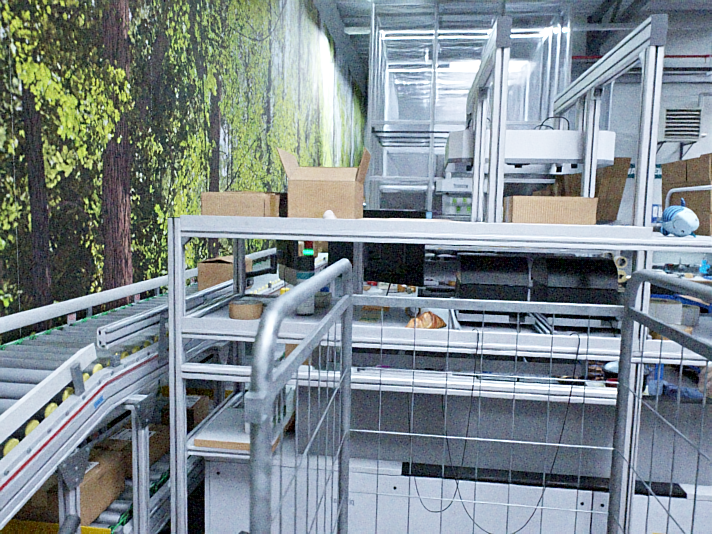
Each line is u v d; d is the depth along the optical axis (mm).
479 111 2064
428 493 1783
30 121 2122
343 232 1606
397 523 1806
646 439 1737
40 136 2180
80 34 2406
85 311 2512
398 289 5606
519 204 1734
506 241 1561
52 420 1417
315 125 7507
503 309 1389
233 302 1858
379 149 7967
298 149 6564
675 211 1583
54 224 2281
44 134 2202
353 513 1821
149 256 3082
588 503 1722
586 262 1838
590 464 1766
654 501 1697
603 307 1358
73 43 2361
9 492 1259
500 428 1791
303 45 6630
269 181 5394
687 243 1494
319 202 1780
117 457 1966
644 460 1744
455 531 1784
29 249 2141
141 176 2964
